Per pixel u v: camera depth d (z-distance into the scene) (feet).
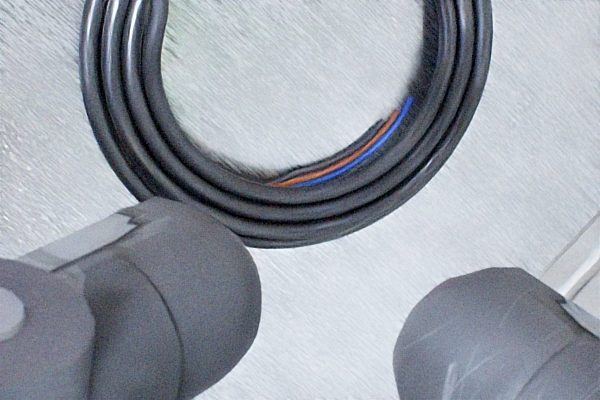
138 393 0.284
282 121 0.898
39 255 0.296
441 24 0.877
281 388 0.973
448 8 0.871
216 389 0.958
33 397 0.248
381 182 0.905
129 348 0.281
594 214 0.992
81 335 0.263
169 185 0.863
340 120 0.909
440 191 0.949
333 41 0.887
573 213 0.986
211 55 0.868
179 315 0.297
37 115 0.851
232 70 0.876
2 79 0.836
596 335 0.307
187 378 0.303
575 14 0.928
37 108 0.849
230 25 0.864
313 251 0.939
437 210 0.954
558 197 0.978
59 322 0.266
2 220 0.870
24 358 0.252
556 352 0.300
